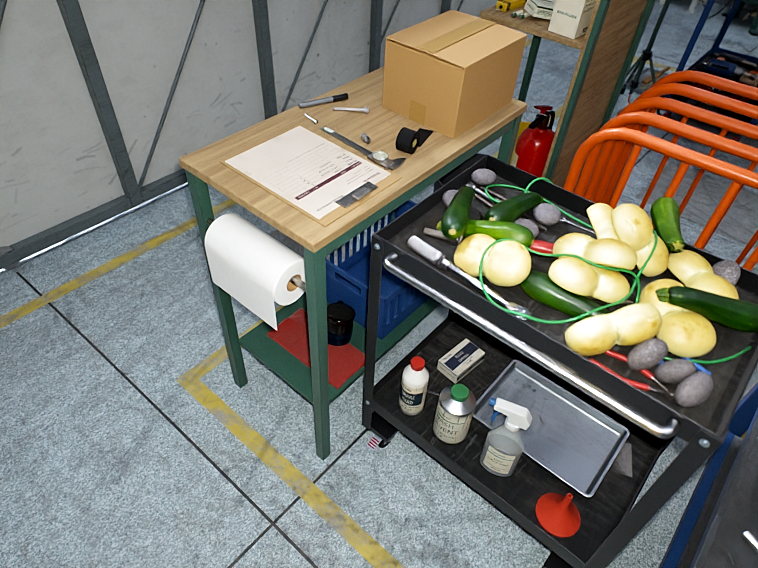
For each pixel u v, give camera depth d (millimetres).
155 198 2394
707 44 3968
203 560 1385
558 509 1246
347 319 1539
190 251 2181
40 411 1655
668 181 2707
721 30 3249
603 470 1346
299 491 1517
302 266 1164
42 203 2052
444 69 1210
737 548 1028
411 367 1341
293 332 1633
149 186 2336
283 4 2436
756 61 3216
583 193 1841
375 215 1139
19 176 1946
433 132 1309
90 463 1548
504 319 945
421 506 1505
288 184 1123
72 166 2069
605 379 866
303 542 1425
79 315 1922
